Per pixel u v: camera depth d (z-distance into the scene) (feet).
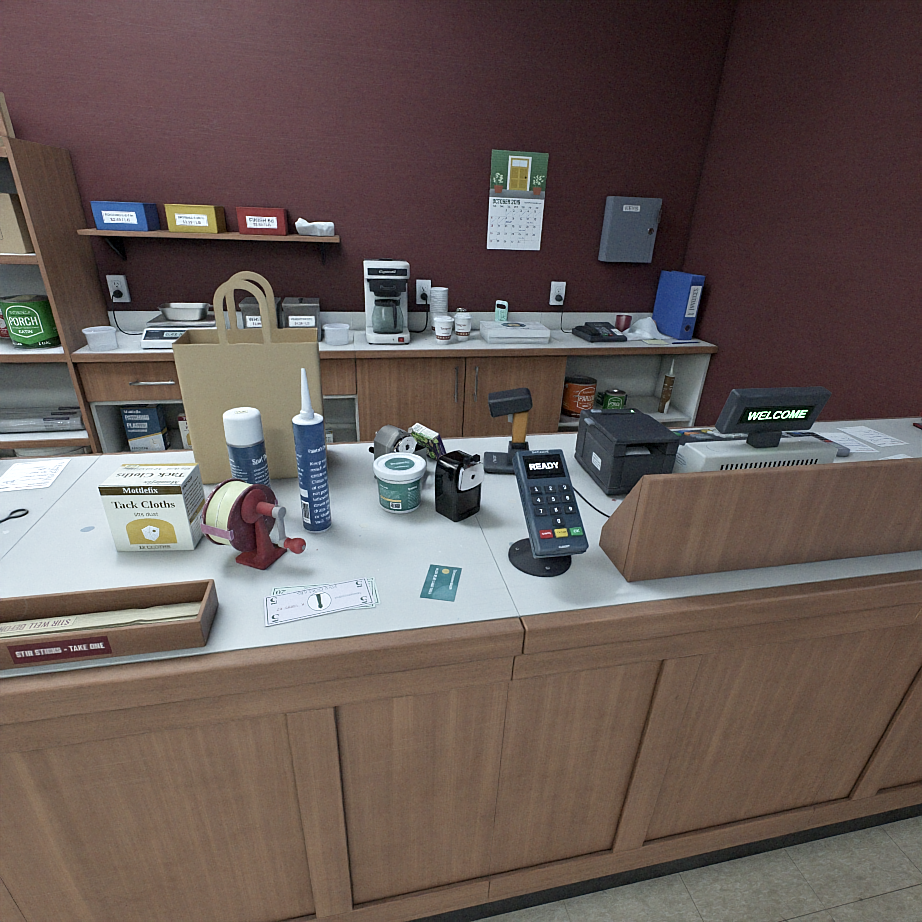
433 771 3.016
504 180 8.279
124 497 2.769
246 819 2.866
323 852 3.068
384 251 8.378
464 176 8.153
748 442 3.866
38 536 3.009
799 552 3.002
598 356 9.885
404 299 8.215
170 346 7.142
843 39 6.287
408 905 3.495
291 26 6.969
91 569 2.760
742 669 3.201
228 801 2.777
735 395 3.581
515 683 2.840
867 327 6.191
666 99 8.271
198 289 8.070
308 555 2.943
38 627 2.305
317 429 2.891
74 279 7.001
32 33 6.496
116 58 6.751
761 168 7.609
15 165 5.861
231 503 2.686
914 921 4.039
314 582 2.733
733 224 8.211
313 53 7.136
